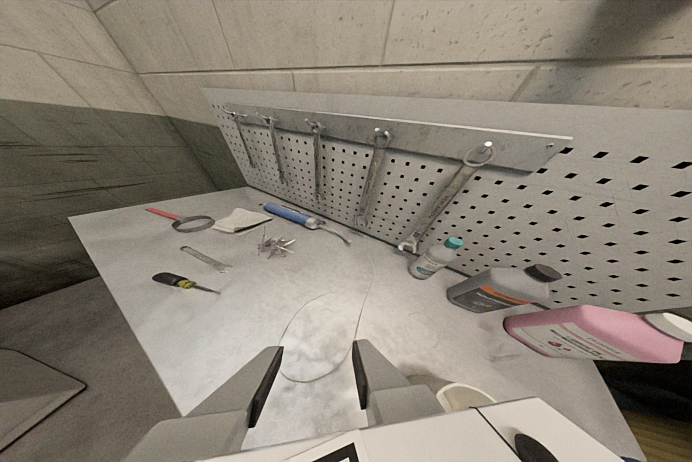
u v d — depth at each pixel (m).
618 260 0.269
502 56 0.208
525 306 0.412
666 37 0.155
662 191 0.202
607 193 0.226
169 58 0.547
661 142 0.181
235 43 0.388
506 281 0.274
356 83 0.312
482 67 0.222
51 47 0.578
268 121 0.438
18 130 0.614
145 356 0.733
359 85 0.312
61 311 0.841
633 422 0.350
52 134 0.666
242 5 0.326
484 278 0.309
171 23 0.447
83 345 0.739
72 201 0.794
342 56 0.296
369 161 0.389
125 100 0.748
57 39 0.578
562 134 0.213
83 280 0.983
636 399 0.471
